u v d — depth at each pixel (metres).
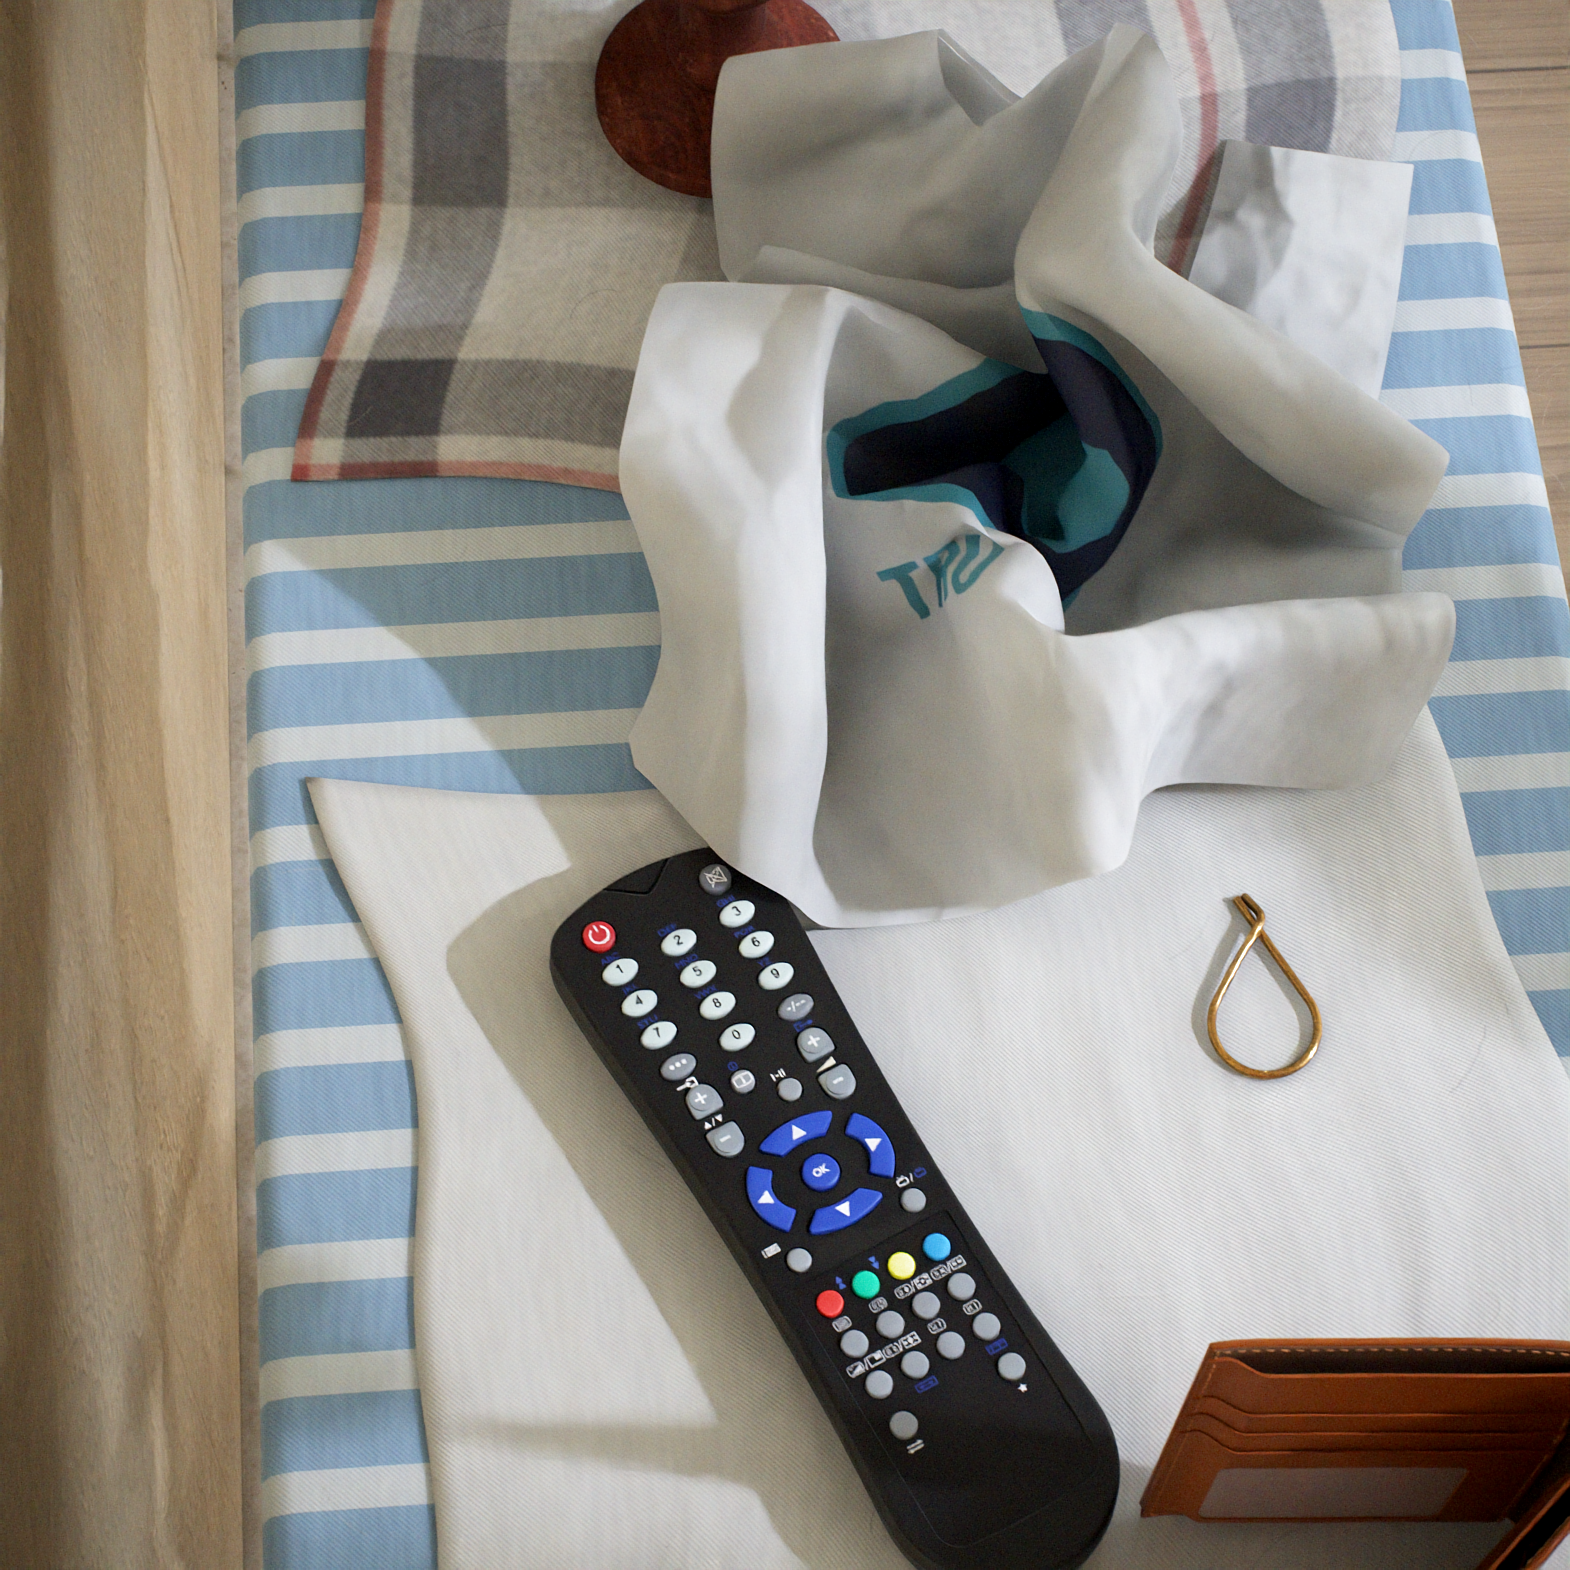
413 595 1.092
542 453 1.112
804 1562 0.970
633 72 1.158
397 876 1.051
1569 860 1.063
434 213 1.149
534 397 1.121
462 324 1.132
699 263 1.144
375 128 1.162
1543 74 2.269
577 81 1.172
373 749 1.070
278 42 1.177
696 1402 0.988
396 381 1.122
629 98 1.155
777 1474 0.980
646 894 1.029
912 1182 0.992
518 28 1.180
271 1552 0.971
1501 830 1.067
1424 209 1.159
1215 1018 1.035
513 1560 0.968
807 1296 0.978
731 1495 0.977
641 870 1.030
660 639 1.088
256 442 1.115
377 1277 1.002
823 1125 0.997
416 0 1.183
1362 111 1.172
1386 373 1.133
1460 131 1.173
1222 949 1.048
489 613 1.090
